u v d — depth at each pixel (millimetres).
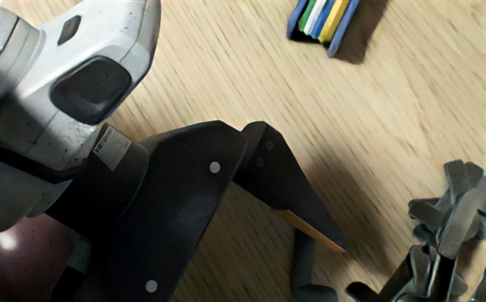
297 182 401
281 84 503
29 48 311
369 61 506
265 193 396
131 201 341
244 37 510
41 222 434
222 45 509
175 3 516
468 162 478
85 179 331
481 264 478
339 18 486
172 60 508
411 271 474
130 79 291
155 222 351
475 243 481
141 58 287
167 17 514
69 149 303
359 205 486
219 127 372
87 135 303
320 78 504
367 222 484
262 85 503
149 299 348
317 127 497
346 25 482
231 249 481
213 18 513
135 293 345
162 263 352
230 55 508
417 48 508
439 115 498
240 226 484
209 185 366
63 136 301
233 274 478
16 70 301
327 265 479
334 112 499
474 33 509
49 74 290
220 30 512
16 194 308
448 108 499
